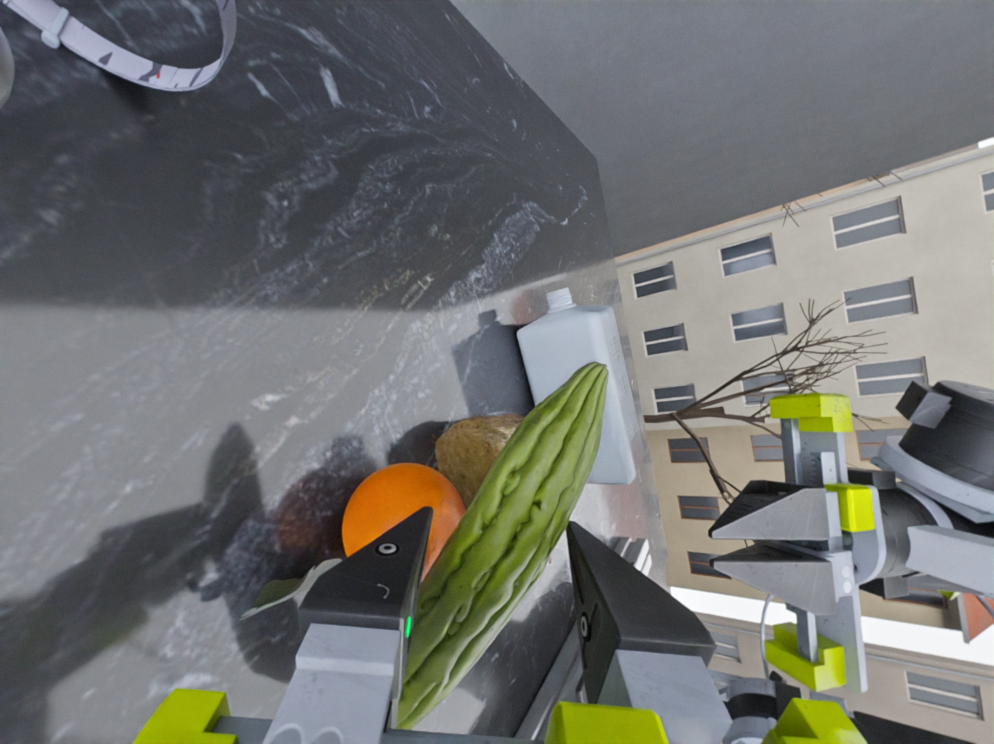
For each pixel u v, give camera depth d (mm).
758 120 1085
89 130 152
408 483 194
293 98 230
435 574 142
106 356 147
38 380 132
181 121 179
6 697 118
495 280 395
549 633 386
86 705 131
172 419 161
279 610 185
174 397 163
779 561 194
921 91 1102
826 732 86
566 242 584
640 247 2388
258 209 203
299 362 210
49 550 129
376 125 284
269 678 177
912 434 238
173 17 182
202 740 83
